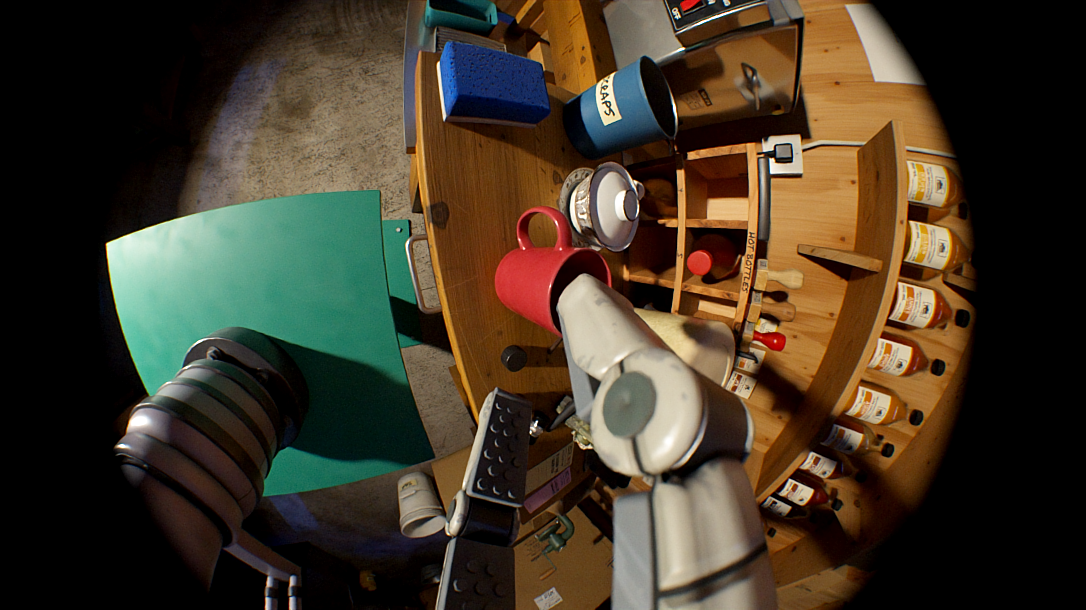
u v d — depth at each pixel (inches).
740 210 10.99
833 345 7.85
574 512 43.72
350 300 9.59
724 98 8.36
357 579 30.20
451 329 8.30
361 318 10.09
